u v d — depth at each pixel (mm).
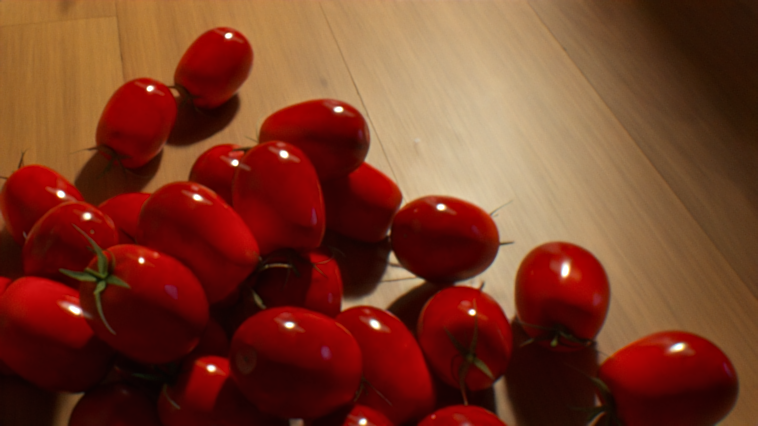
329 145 571
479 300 516
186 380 469
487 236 563
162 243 494
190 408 460
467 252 552
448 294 529
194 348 469
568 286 530
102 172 680
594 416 502
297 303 535
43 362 476
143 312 437
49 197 603
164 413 470
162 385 492
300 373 435
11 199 614
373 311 522
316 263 544
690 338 500
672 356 491
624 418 492
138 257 448
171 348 452
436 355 505
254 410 466
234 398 464
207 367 471
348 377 454
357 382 462
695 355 490
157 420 480
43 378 480
